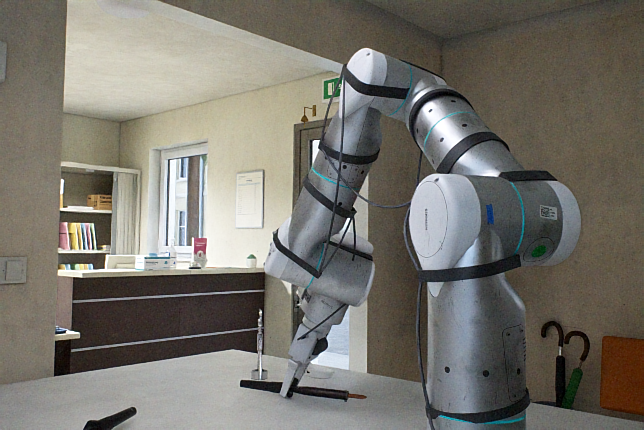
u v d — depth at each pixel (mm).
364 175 1167
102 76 4567
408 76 1089
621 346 2895
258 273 4652
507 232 769
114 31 3596
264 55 4015
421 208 811
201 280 4267
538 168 3301
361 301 1235
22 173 1914
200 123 5351
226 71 4395
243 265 4875
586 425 1214
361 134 1118
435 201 778
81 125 5963
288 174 4585
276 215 4650
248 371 1695
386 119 3315
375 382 1577
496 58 3498
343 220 1194
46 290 1957
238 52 3959
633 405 2811
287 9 2788
